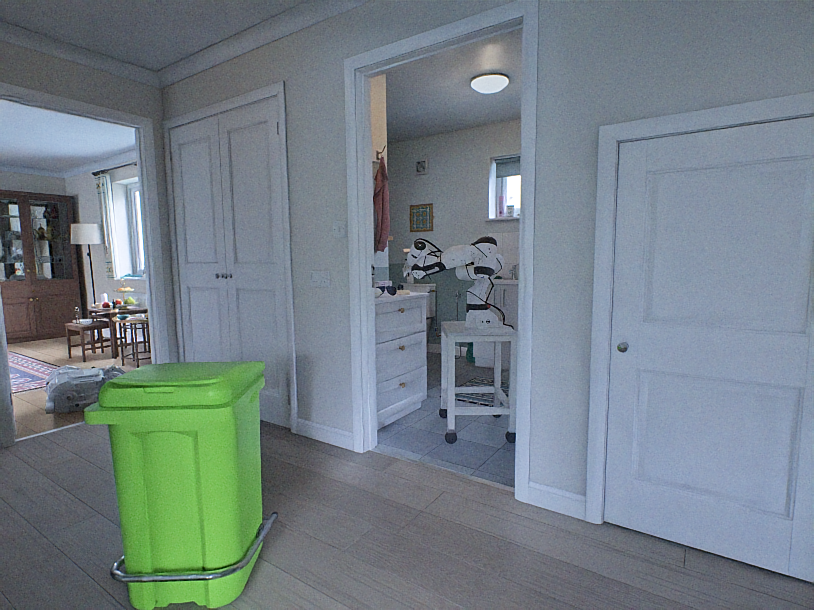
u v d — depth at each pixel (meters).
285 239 2.649
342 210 2.402
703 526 1.604
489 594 1.429
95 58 2.876
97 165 6.008
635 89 1.588
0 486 2.158
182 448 1.306
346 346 2.482
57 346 5.726
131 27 2.540
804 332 1.406
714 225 1.503
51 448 2.592
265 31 2.559
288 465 2.341
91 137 4.778
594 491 1.789
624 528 1.766
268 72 2.614
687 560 1.577
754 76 1.404
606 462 1.769
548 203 1.795
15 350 5.498
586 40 1.660
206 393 1.273
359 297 2.388
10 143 4.979
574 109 1.707
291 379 2.741
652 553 1.616
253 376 1.532
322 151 2.440
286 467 2.319
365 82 2.309
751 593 1.420
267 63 2.611
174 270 3.359
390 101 3.792
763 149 1.410
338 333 2.506
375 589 1.457
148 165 3.194
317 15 2.353
